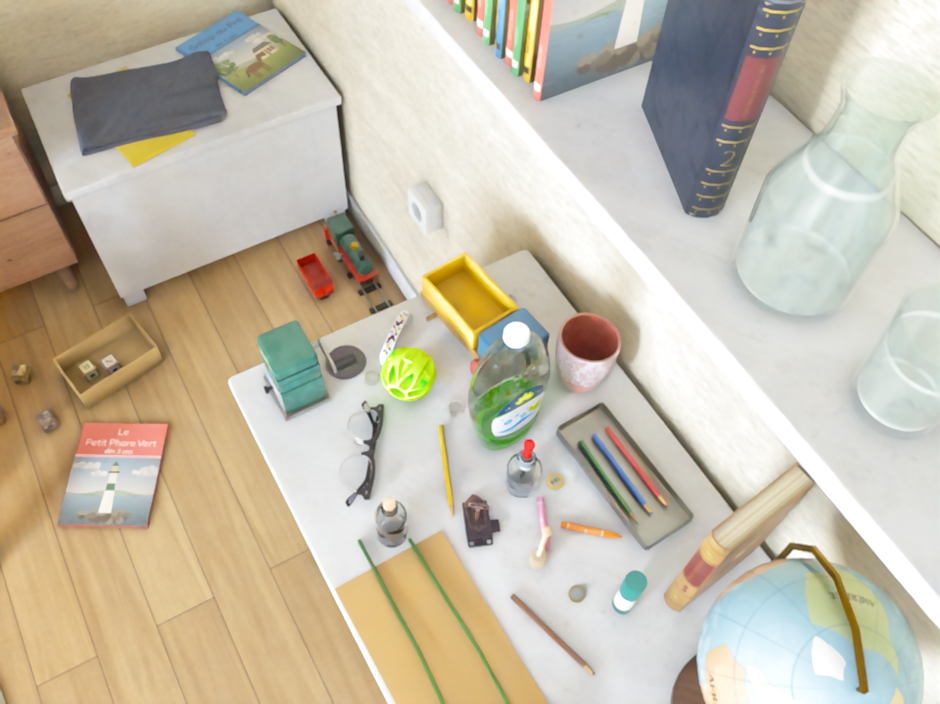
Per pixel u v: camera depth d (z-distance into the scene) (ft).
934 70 1.991
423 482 3.656
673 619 3.363
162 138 5.853
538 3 2.255
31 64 6.257
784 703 2.280
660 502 3.633
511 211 4.472
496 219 4.690
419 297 4.200
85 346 6.372
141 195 5.948
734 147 2.001
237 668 5.260
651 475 3.702
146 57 6.346
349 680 5.247
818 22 2.235
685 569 3.124
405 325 4.105
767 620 2.381
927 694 2.992
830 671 2.252
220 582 5.557
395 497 3.613
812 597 2.378
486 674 3.218
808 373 1.951
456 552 3.488
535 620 3.328
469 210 4.985
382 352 3.940
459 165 4.837
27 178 5.625
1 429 6.112
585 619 3.353
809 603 2.365
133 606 5.447
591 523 3.577
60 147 5.794
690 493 3.668
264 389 3.741
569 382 3.833
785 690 2.281
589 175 2.278
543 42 2.272
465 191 4.918
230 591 5.527
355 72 5.775
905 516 1.761
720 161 2.039
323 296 6.759
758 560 3.509
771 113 2.445
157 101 6.011
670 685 3.222
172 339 6.595
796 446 1.885
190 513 5.814
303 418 3.807
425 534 3.527
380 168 6.165
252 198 6.527
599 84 2.486
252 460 6.051
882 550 1.762
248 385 3.891
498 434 3.573
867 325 2.034
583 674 3.235
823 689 2.245
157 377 6.401
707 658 2.515
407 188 5.814
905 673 2.288
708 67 1.964
